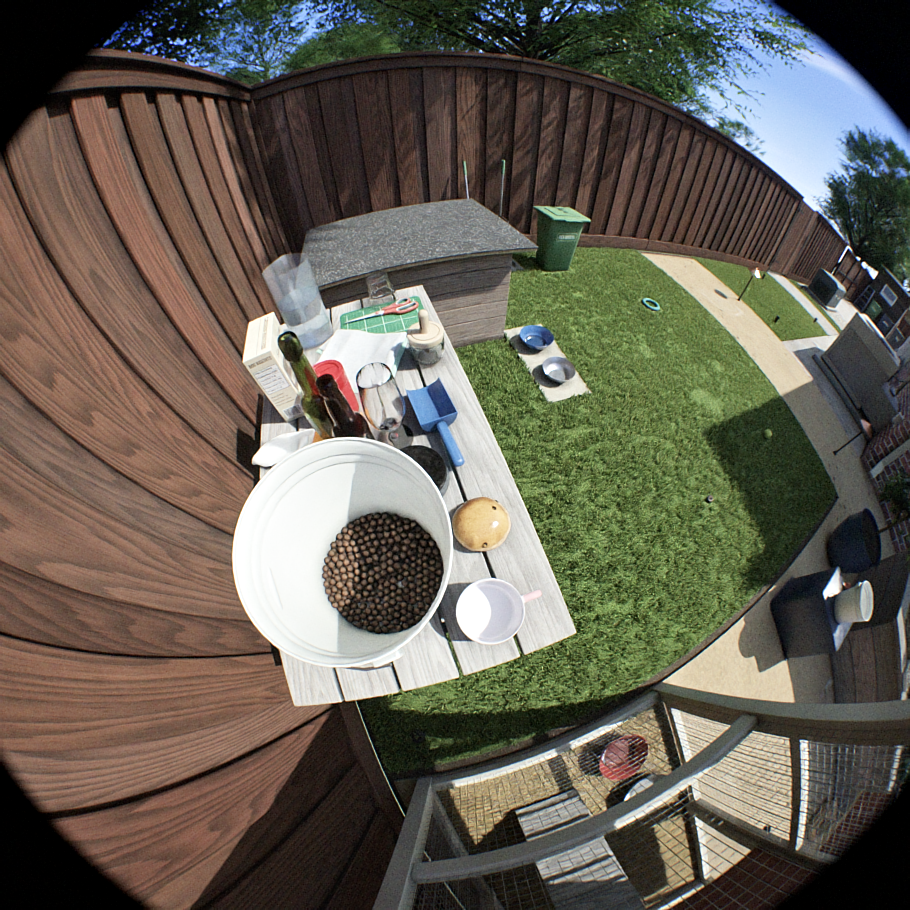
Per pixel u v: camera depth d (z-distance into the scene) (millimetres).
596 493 1349
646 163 1766
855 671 485
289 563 378
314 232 1498
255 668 530
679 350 1866
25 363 118
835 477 1335
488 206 2077
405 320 792
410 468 338
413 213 1543
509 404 1600
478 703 945
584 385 1664
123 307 343
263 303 1219
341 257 1253
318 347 756
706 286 2476
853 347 1472
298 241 1845
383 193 1756
